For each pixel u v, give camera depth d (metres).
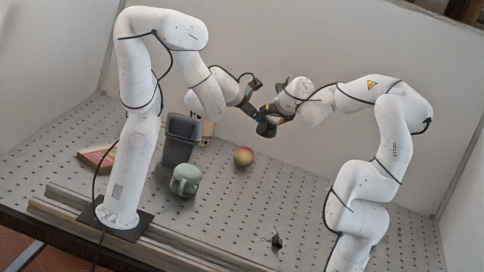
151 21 1.691
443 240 2.586
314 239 2.288
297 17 2.626
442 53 2.569
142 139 1.777
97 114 2.660
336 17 2.599
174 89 2.812
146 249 1.854
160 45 2.762
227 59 2.730
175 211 2.161
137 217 1.941
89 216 1.882
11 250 2.981
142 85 1.742
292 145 2.796
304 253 2.179
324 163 2.796
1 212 1.855
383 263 2.286
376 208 1.763
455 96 2.611
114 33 1.726
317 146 2.778
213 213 2.229
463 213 2.455
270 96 2.747
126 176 1.826
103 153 2.313
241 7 2.653
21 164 2.114
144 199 2.167
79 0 2.293
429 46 2.570
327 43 2.637
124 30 1.722
